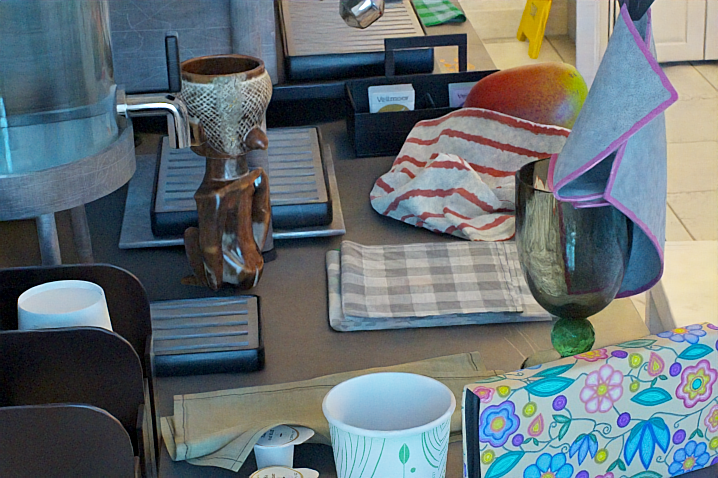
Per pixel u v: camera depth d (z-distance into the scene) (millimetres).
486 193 1532
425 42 1749
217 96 1330
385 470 953
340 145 1786
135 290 1126
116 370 1031
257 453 1104
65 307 1065
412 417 1014
